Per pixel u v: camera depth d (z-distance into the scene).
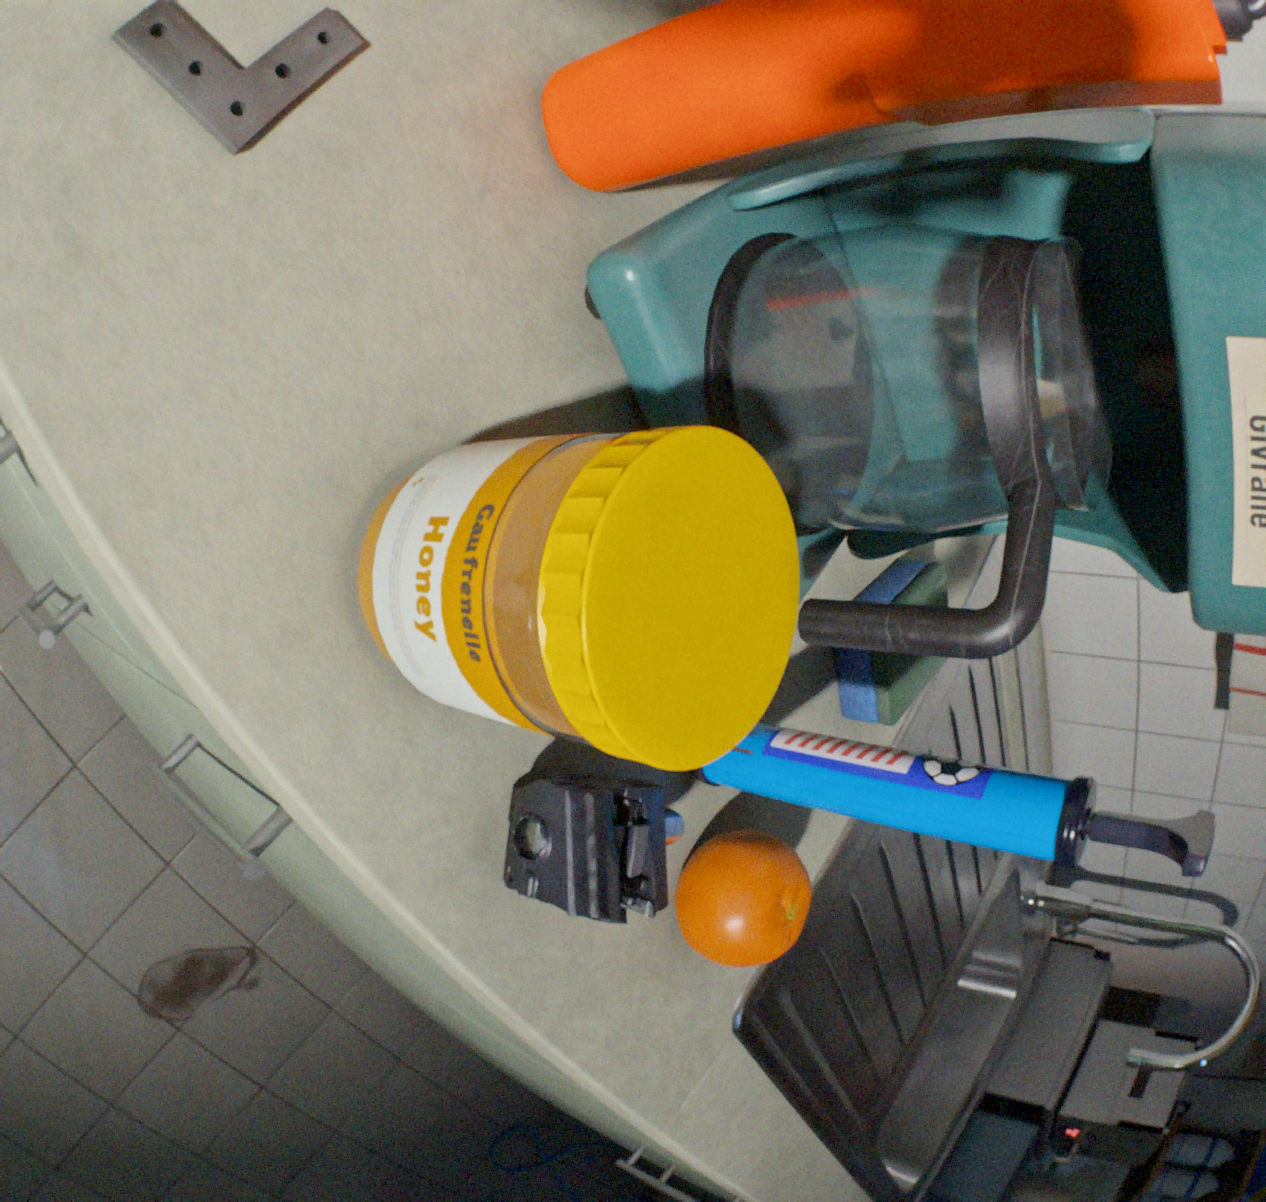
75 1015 0.858
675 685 0.188
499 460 0.206
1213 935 0.757
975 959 1.020
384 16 0.212
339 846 0.237
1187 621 0.674
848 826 0.482
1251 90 0.348
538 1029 0.304
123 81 0.155
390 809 0.249
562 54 0.270
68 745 0.885
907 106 0.188
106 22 0.144
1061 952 1.110
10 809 0.815
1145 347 0.228
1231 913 0.855
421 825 0.258
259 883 1.108
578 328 0.292
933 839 0.617
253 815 0.493
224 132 0.180
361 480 0.234
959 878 0.687
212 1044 1.030
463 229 0.250
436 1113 1.368
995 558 0.641
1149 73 0.137
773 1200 0.498
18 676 0.829
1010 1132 0.913
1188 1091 1.228
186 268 0.184
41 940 0.833
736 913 0.328
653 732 0.183
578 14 0.272
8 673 0.818
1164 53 0.130
